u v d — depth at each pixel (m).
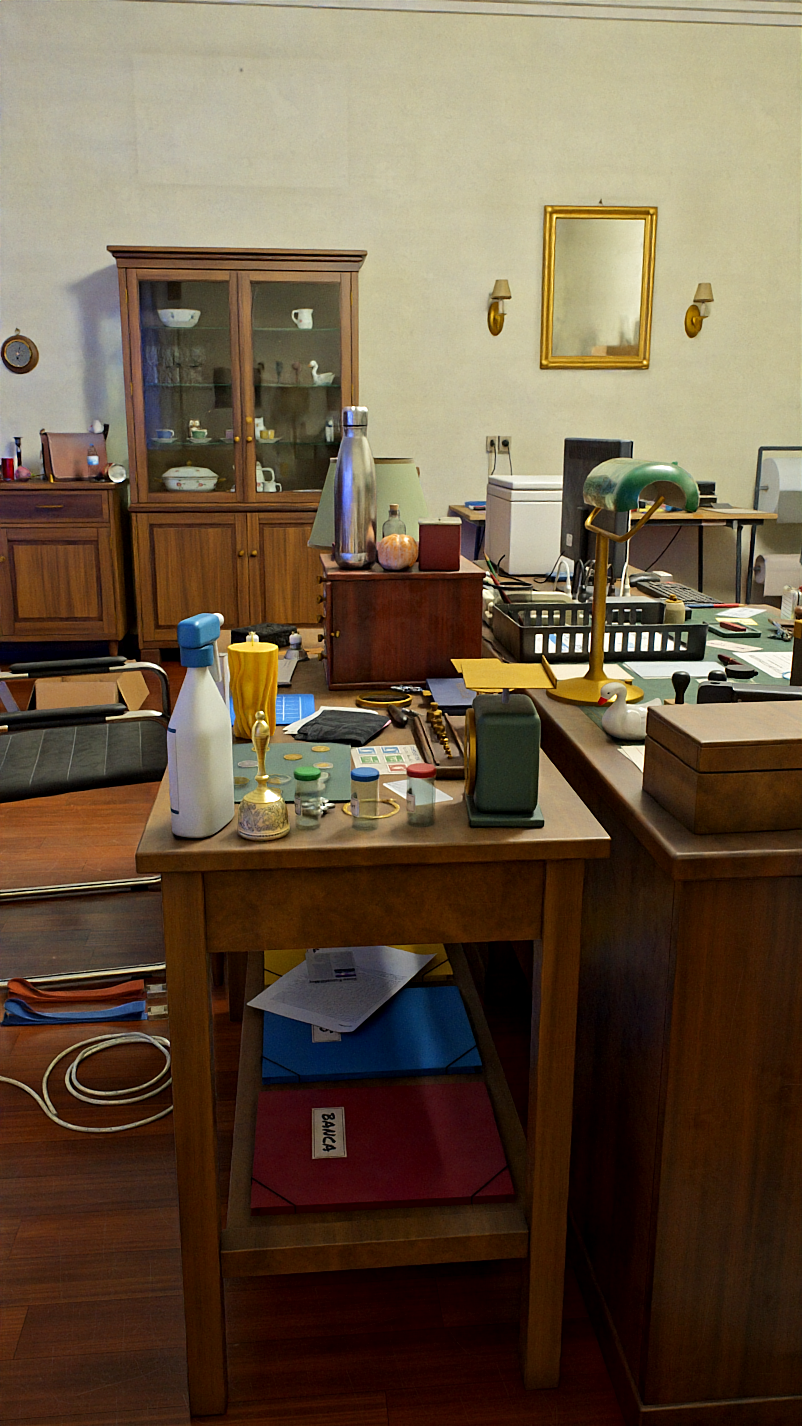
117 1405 1.342
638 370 5.755
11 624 5.268
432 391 5.681
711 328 5.737
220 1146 1.825
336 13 5.207
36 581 5.232
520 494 3.271
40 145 5.226
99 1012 2.219
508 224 5.515
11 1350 1.421
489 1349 1.426
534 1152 1.281
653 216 5.534
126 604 5.522
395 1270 1.559
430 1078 1.640
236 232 5.403
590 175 5.494
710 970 1.130
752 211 5.612
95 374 5.504
